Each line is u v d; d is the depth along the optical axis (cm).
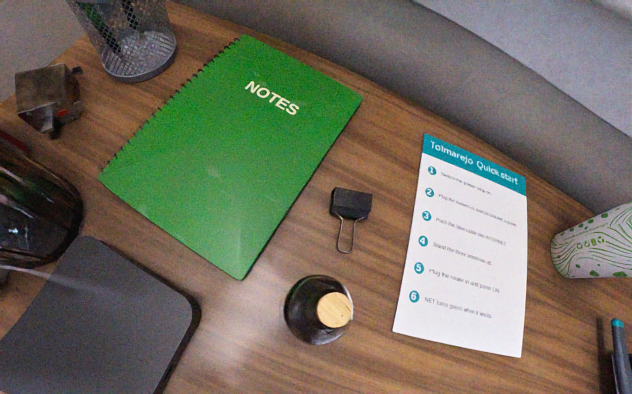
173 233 20.6
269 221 22.3
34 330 14.9
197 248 20.6
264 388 19.1
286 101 26.5
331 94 27.8
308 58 30.6
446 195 27.3
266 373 19.5
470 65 26.5
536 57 21.2
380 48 29.5
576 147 27.9
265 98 26.2
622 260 20.2
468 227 26.6
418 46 27.4
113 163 21.4
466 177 28.6
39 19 29.6
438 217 26.3
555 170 32.2
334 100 27.6
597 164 28.2
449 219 26.5
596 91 20.8
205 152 23.3
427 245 25.1
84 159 22.2
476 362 22.4
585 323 25.7
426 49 27.3
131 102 24.9
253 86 26.4
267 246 22.8
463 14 21.3
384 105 30.1
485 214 27.5
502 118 30.0
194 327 18.9
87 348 15.2
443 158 28.9
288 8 29.3
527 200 29.7
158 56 27.0
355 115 28.9
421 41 26.7
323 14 28.4
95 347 15.4
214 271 21.3
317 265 23.0
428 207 26.5
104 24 20.9
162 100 25.6
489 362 22.5
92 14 19.4
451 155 29.2
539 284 26.2
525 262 26.5
